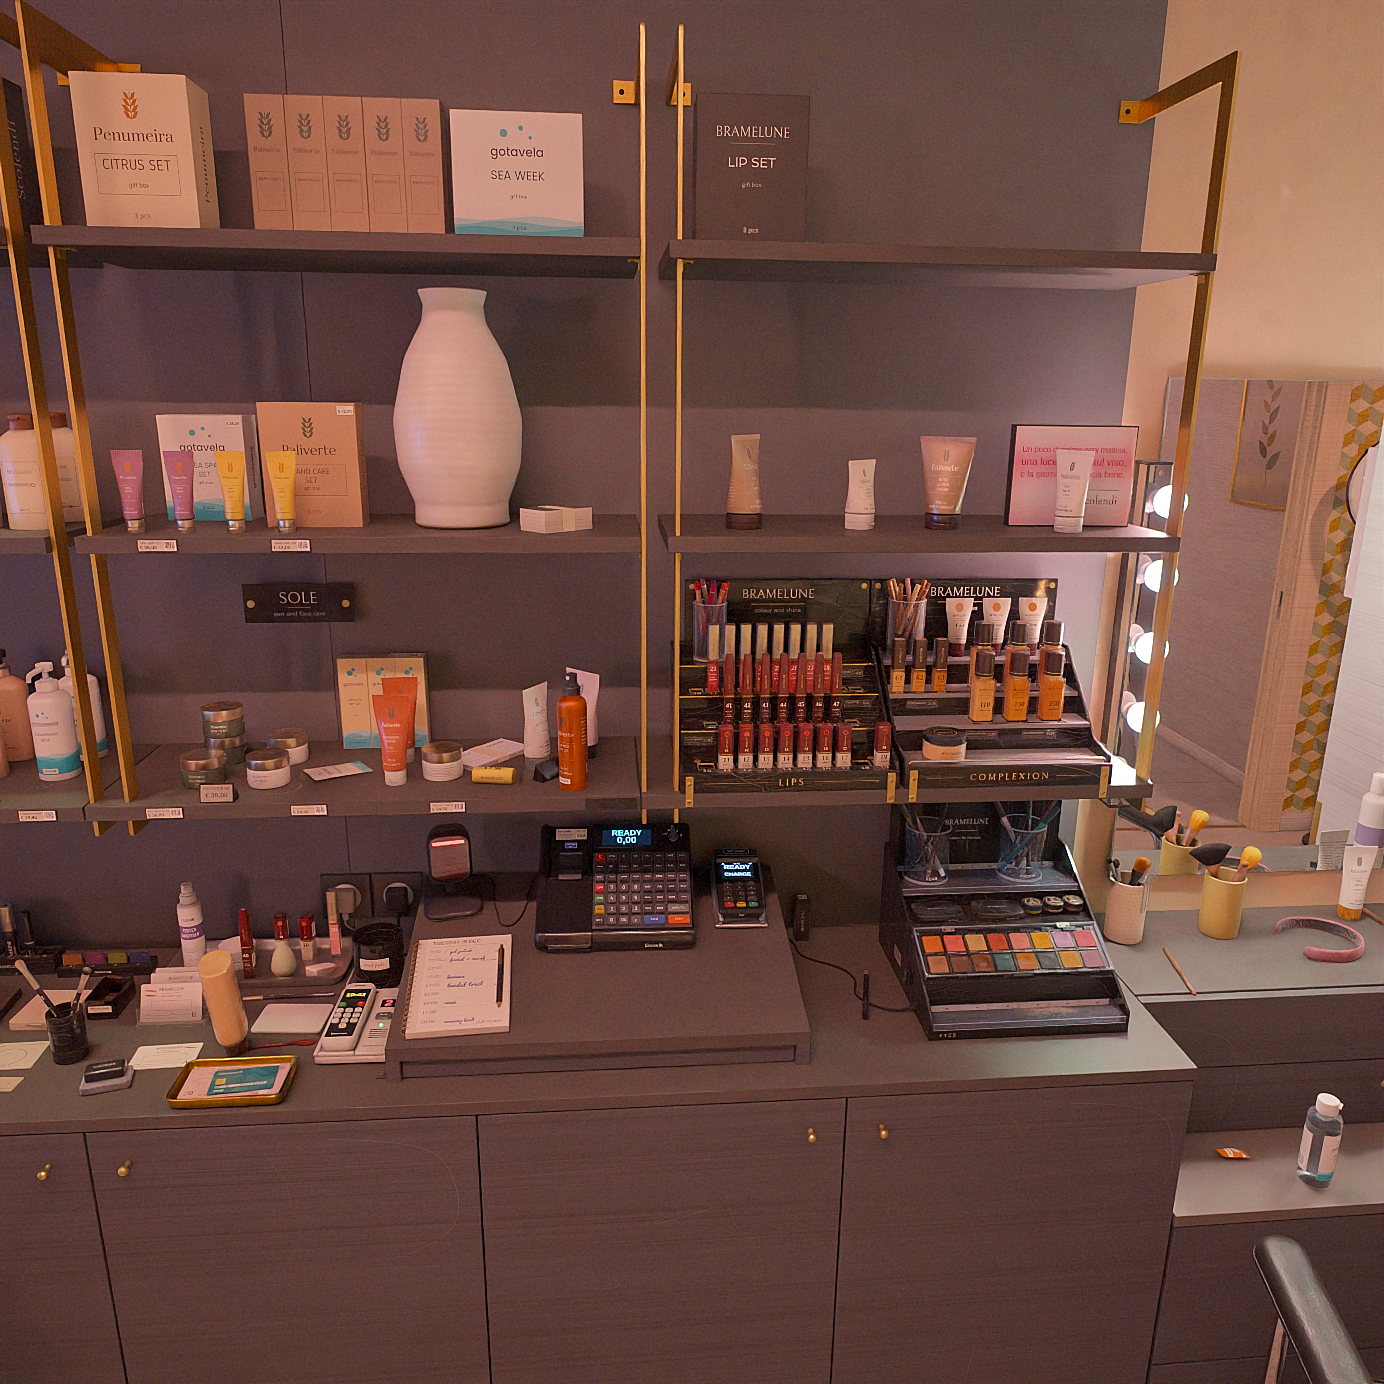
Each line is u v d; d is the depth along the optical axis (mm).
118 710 1467
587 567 1733
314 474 1489
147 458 1628
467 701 1774
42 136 1280
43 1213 1442
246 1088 1451
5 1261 1457
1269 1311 1686
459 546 1430
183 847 1798
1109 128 1625
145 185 1359
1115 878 1903
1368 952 1874
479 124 1375
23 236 1323
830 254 1373
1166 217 1687
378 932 1769
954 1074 1525
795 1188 1541
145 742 1744
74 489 1525
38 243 1288
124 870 1799
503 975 1588
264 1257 1492
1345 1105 1810
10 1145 1410
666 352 1655
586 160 1572
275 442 1472
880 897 1940
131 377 1596
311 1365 1548
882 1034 1619
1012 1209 1586
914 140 1605
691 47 1545
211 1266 1488
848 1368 1639
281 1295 1511
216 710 1627
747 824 1879
